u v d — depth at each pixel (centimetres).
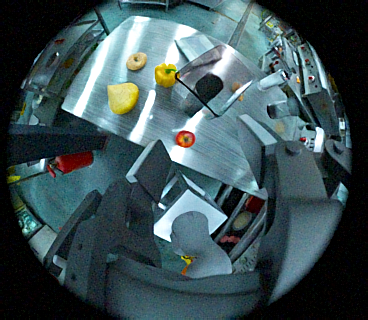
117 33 32.3
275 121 48.5
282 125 49.5
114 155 107.6
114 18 74.7
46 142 32.4
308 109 60.1
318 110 49.4
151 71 38.8
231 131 45.9
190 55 37.1
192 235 50.0
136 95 33.2
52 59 24.3
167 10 79.0
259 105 46.1
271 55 112.4
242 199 83.8
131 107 34.1
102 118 38.9
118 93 29.9
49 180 97.4
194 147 44.8
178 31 36.4
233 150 47.0
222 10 89.6
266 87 40.6
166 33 36.0
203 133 44.5
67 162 56.0
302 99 57.6
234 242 87.5
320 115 50.9
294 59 50.9
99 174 107.7
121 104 31.9
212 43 39.3
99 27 74.5
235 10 89.9
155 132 42.4
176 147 44.0
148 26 33.9
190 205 66.0
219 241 86.3
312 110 61.4
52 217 102.7
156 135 42.5
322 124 55.5
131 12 76.4
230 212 115.3
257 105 46.0
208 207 67.7
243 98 44.7
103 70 35.6
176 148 44.0
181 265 138.7
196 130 44.1
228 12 91.1
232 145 46.7
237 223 84.0
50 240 80.1
